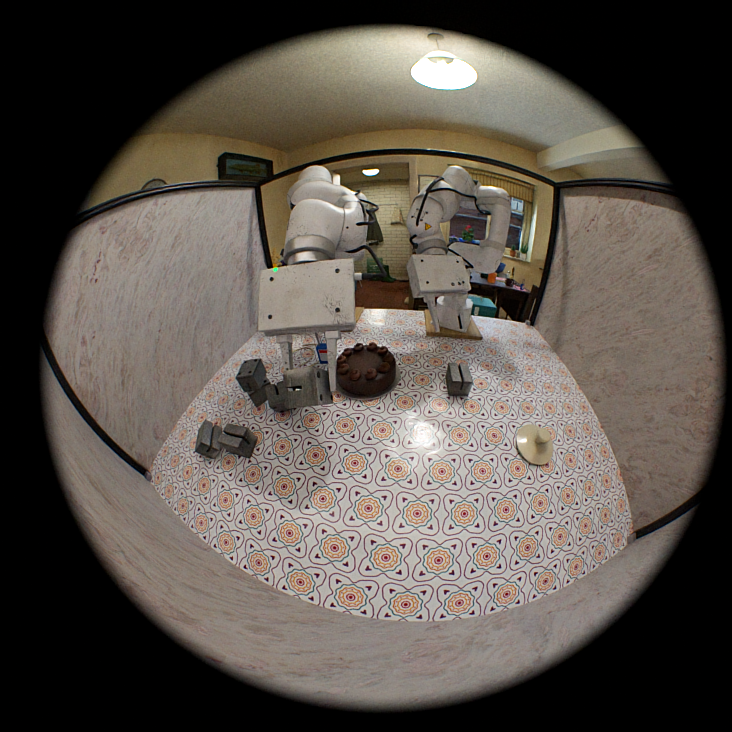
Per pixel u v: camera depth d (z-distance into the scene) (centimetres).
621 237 14.7
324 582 15.2
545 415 35.0
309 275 22.4
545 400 38.4
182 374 37.1
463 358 52.4
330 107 56.6
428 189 28.9
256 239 58.0
